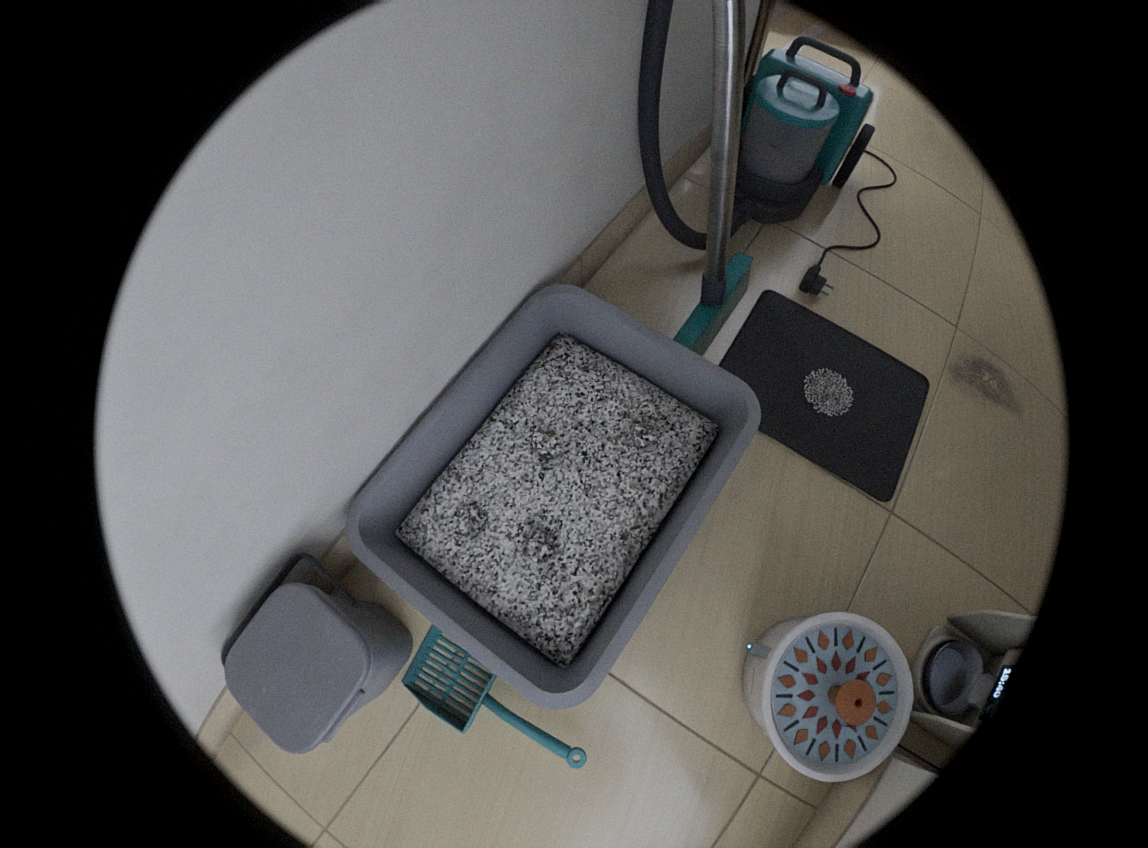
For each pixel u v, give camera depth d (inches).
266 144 9.32
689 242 30.39
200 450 12.60
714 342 29.84
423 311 18.72
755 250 32.63
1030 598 23.30
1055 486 25.80
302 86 9.06
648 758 21.48
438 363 21.96
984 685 19.65
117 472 10.05
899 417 27.65
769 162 31.63
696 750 21.55
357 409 18.56
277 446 15.59
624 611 20.28
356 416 18.76
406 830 20.17
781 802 20.45
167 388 10.57
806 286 30.52
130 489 10.73
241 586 17.63
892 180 35.83
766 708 18.41
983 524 25.18
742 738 21.68
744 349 29.46
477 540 23.60
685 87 26.77
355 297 15.03
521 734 21.98
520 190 19.46
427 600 19.74
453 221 17.04
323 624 16.94
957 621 22.18
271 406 14.36
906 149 37.71
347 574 24.87
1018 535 24.80
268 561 18.50
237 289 11.01
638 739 21.82
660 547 22.06
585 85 18.50
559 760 21.52
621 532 23.63
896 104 40.93
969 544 24.79
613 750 21.66
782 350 29.41
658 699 22.49
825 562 24.74
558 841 20.08
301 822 19.90
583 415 26.01
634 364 26.98
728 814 20.35
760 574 24.61
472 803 20.76
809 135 30.26
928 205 34.85
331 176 11.51
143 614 12.89
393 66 10.82
